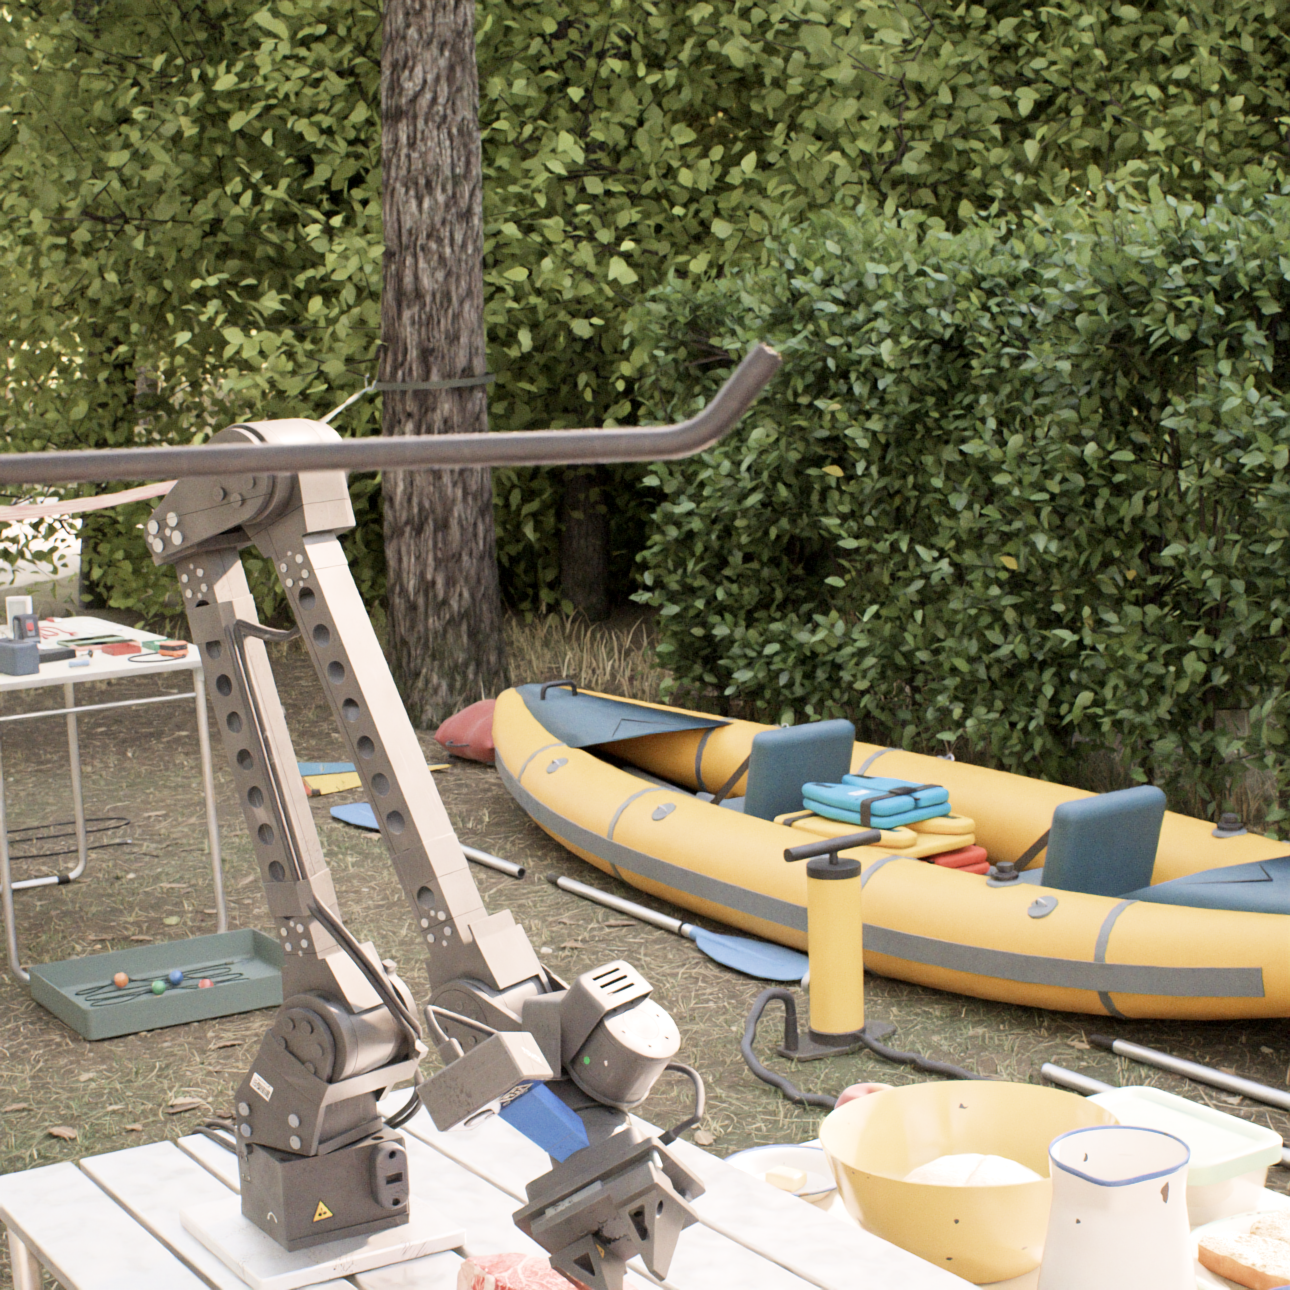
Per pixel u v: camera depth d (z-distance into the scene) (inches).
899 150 340.50
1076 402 239.69
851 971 174.64
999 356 249.20
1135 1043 174.32
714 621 299.18
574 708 263.20
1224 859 193.47
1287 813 217.85
